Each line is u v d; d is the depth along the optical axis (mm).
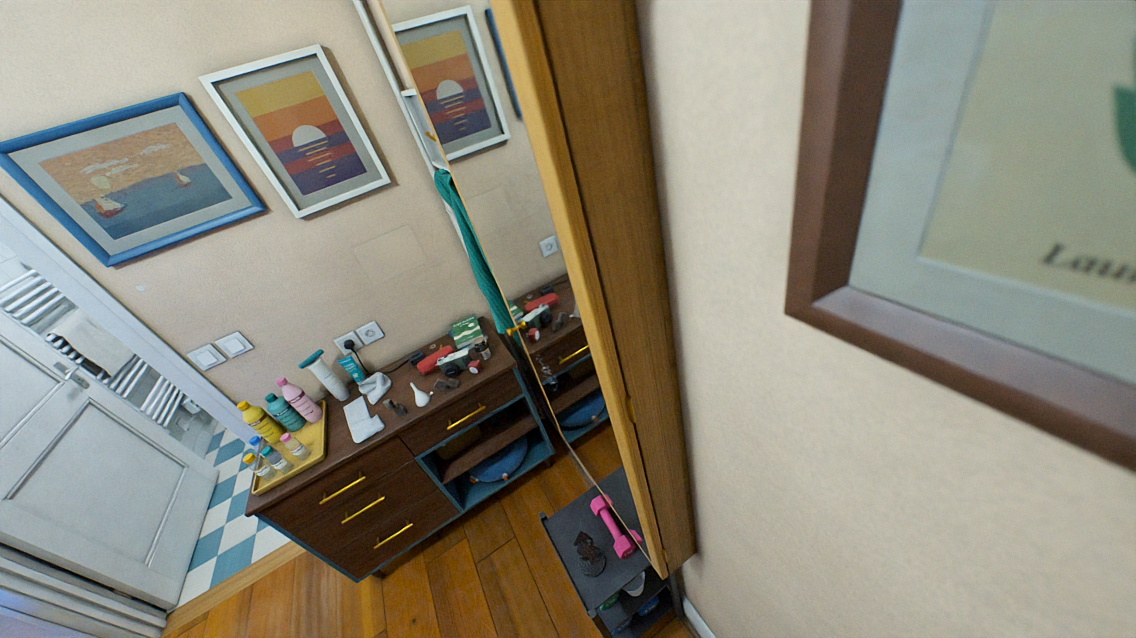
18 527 1437
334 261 1450
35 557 1557
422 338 1760
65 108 984
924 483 278
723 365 434
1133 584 195
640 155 358
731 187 304
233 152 1183
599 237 375
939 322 206
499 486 1796
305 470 1317
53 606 1457
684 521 777
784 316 320
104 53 978
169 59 1039
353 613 1639
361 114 1302
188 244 1222
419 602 1613
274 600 1765
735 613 863
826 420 334
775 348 347
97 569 1613
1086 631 226
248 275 1336
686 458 664
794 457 399
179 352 1329
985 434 225
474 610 1540
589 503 1231
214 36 1062
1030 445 208
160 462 2175
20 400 1667
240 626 1705
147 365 2530
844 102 187
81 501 1699
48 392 1794
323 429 1428
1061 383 169
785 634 658
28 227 1027
